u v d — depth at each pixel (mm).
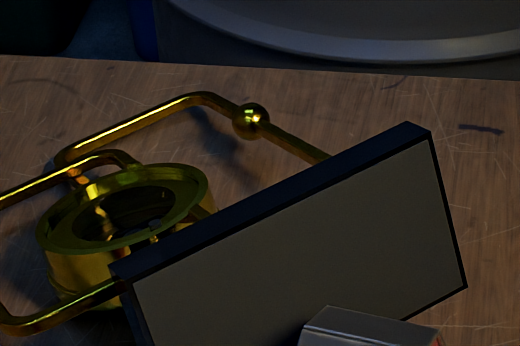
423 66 1318
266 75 927
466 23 1298
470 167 831
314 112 888
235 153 858
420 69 1325
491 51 1305
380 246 645
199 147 865
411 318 729
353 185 628
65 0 2361
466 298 739
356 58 1313
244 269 614
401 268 654
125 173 784
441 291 669
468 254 768
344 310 610
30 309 754
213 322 614
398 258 652
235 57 1407
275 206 614
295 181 631
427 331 593
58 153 855
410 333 588
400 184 640
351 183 627
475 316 728
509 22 1306
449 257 666
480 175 825
